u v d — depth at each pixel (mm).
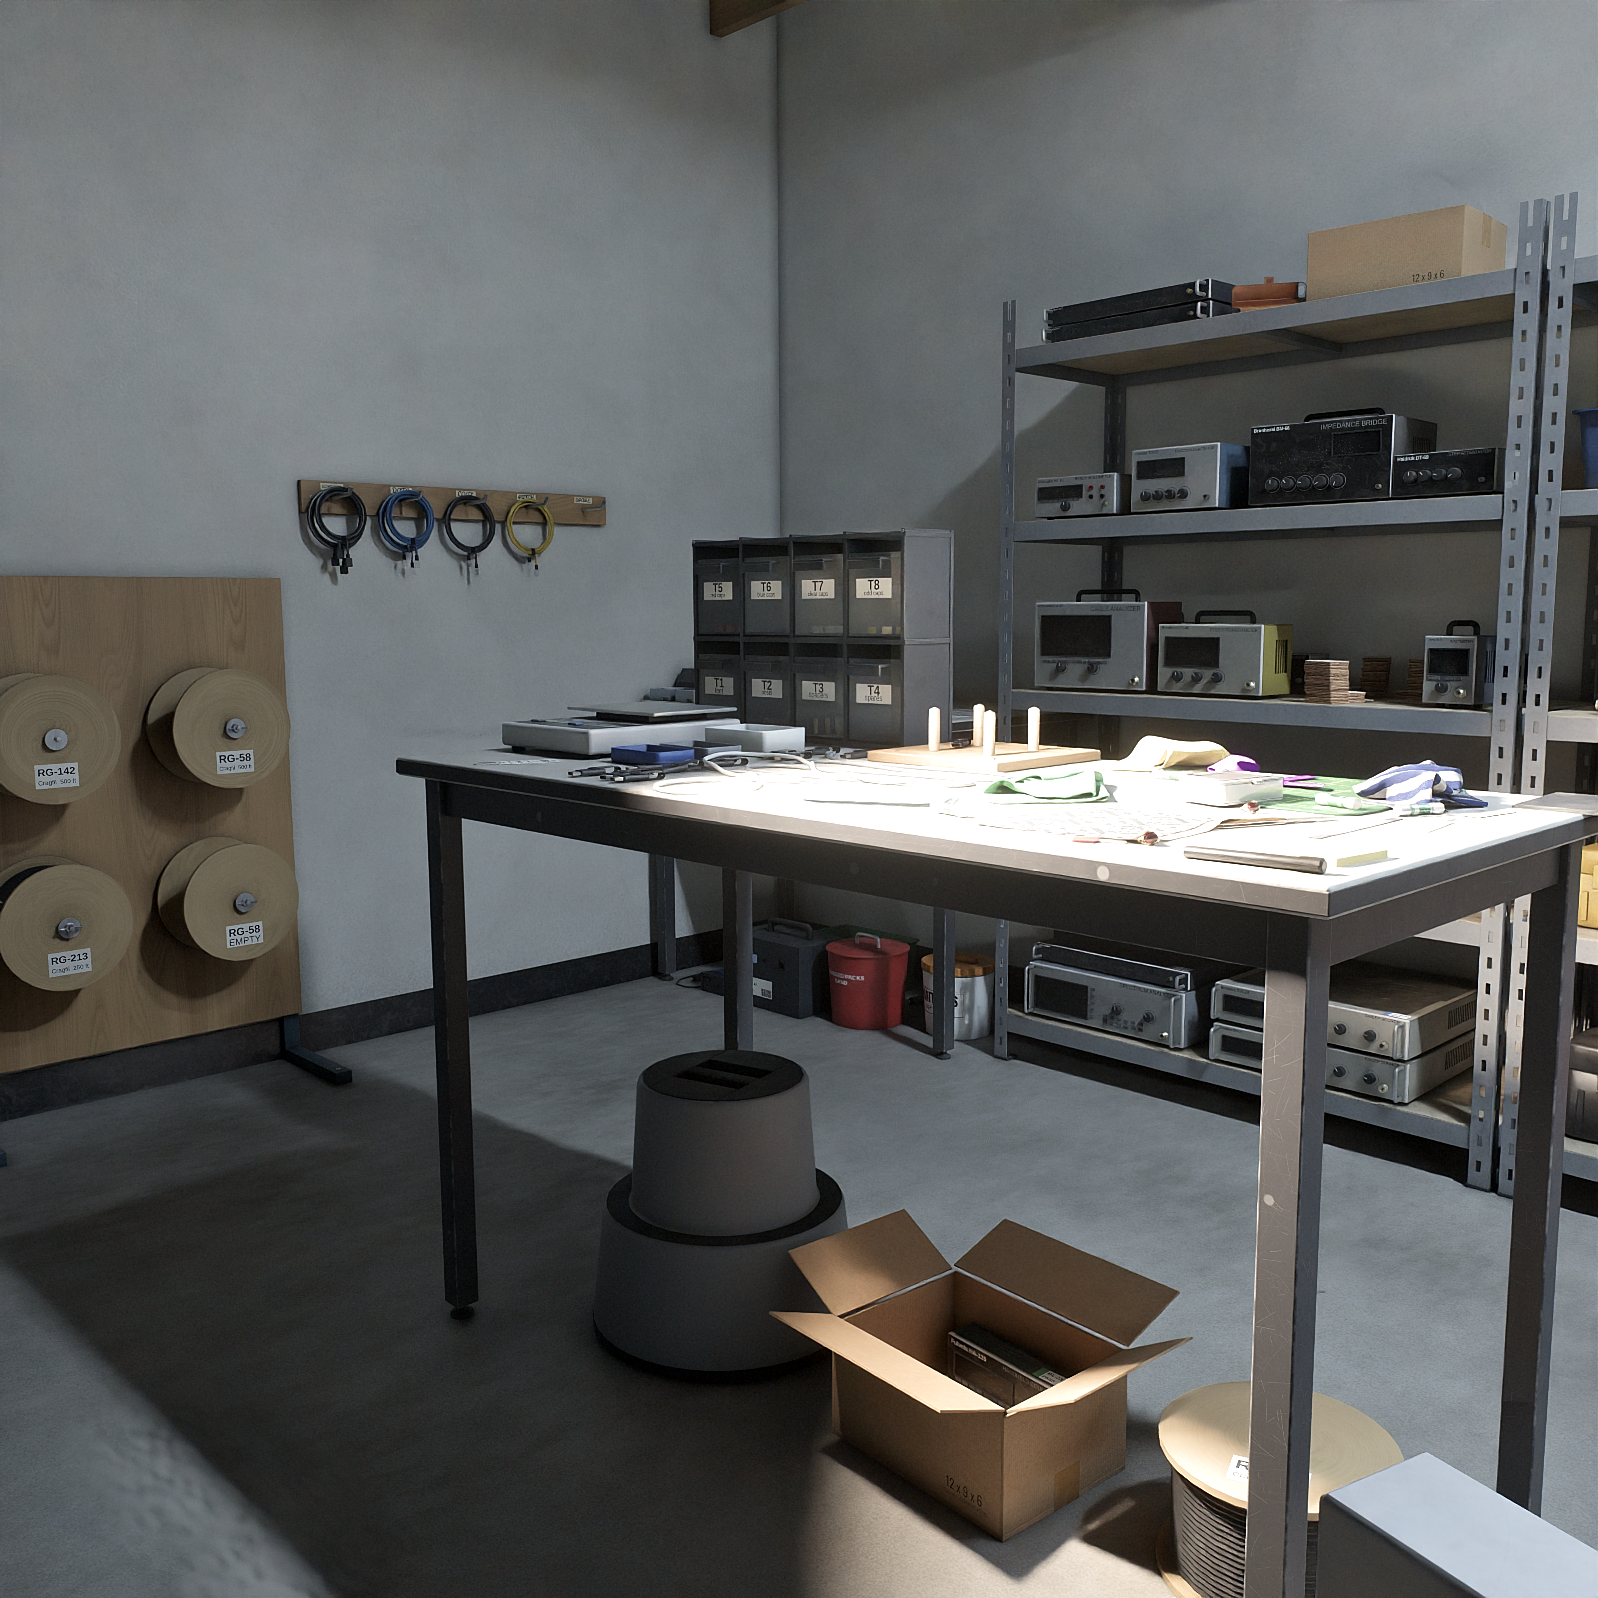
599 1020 4035
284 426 3575
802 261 4548
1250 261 3485
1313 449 2989
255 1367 2199
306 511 3612
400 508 3785
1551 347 2603
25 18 3111
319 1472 1931
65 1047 3306
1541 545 2645
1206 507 3164
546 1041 3843
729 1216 2179
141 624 3340
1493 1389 2116
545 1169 2967
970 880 1494
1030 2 3862
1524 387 2641
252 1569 1736
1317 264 3014
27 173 3140
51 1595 1693
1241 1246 2592
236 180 3444
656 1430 2024
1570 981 1667
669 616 4448
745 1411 2070
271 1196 2839
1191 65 3548
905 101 4196
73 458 3252
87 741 3114
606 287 4187
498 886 4112
